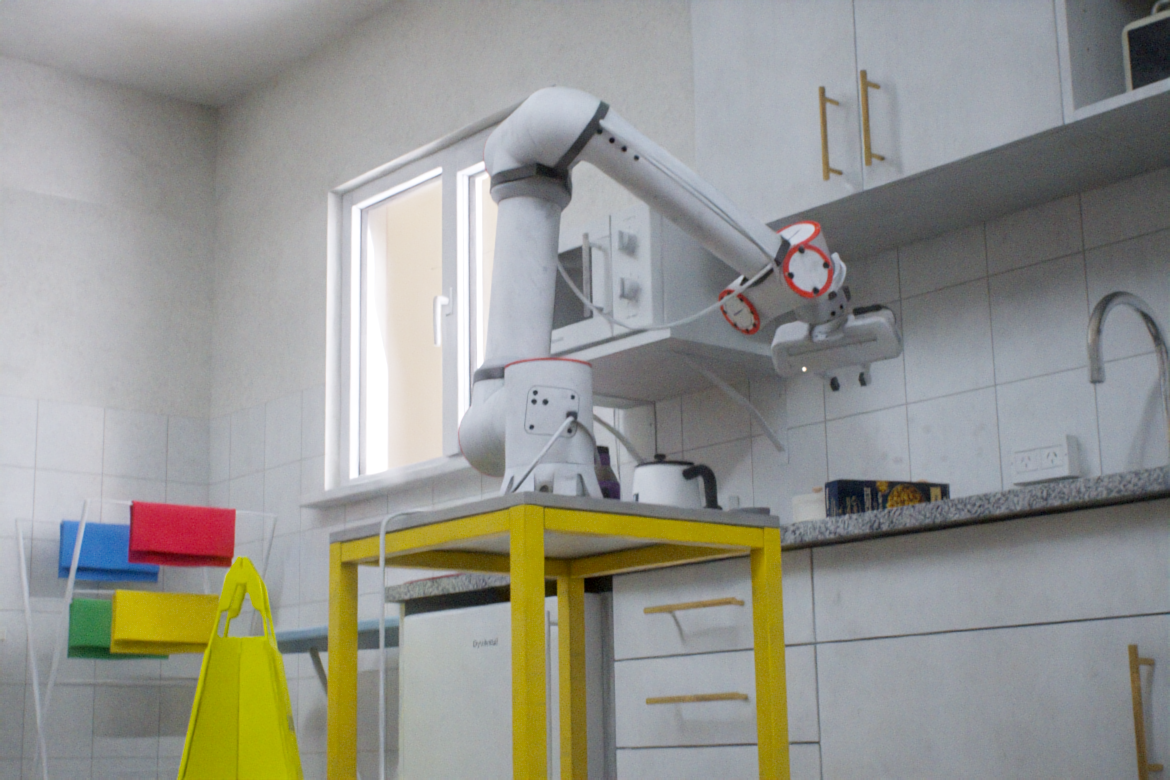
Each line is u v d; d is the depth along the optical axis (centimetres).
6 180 506.8
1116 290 296.3
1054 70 273.1
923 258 329.2
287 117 521.0
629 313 334.0
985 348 315.7
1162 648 217.7
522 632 201.1
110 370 517.2
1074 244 303.9
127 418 518.1
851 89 305.4
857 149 302.7
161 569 516.7
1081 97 271.4
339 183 493.7
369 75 488.3
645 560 244.6
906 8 297.9
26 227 508.2
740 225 238.3
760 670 224.6
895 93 297.5
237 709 330.2
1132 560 222.3
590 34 414.5
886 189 299.5
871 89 301.8
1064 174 293.5
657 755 284.1
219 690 330.2
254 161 533.3
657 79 393.9
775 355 276.9
